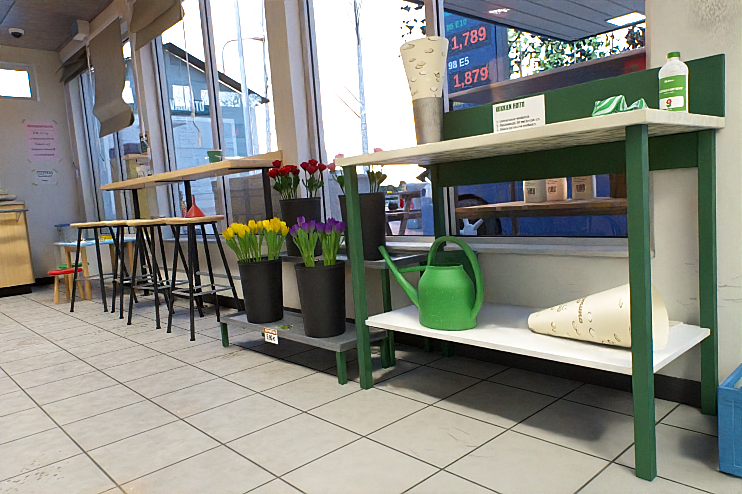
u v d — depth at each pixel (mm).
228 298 3810
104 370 2518
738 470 1262
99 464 1575
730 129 1519
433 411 1767
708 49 1535
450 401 1839
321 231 2181
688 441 1455
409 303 2519
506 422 1646
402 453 1499
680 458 1372
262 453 1562
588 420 1620
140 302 4334
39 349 3023
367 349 2002
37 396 2224
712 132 1514
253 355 2575
